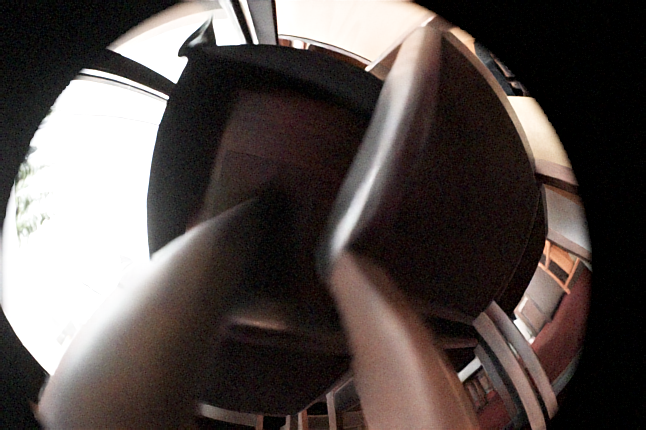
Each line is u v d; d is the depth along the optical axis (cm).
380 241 14.9
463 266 16.3
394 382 6.4
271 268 54.8
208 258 10.8
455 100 5.4
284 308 25.1
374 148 12.4
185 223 46.8
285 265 54.4
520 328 295.6
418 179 11.3
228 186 40.4
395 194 12.5
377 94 19.7
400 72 6.8
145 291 6.0
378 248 15.2
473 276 17.4
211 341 8.3
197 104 22.8
